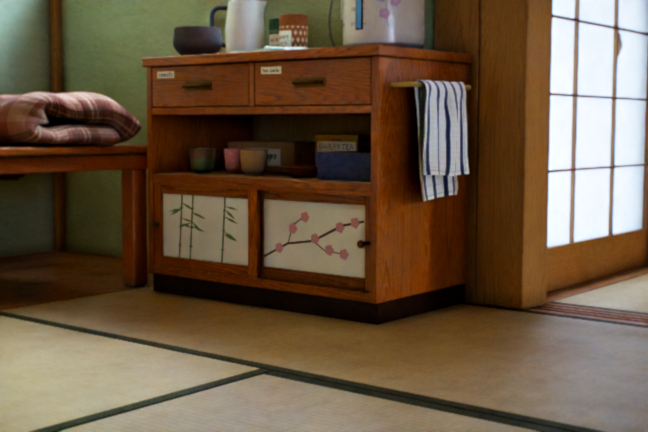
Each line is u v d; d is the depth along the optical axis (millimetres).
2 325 2344
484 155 2601
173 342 2166
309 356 2039
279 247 2555
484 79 2586
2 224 3549
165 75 2737
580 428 1557
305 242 2501
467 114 2616
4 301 2663
